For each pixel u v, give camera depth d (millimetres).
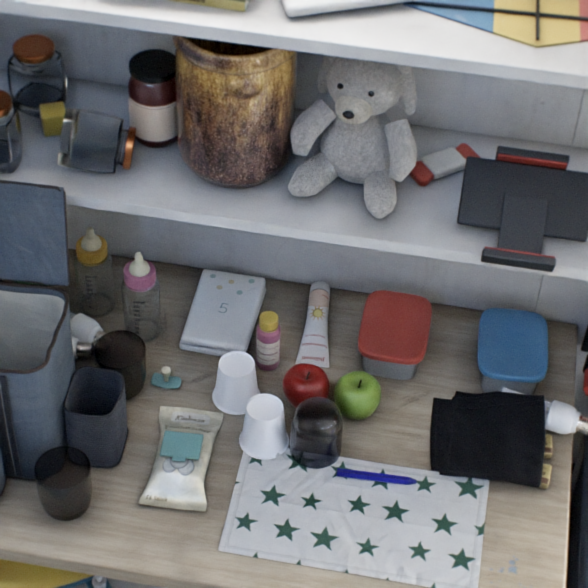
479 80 2050
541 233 1920
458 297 2364
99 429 2041
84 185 2005
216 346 2254
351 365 2269
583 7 1793
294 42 1738
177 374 2245
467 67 1718
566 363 2286
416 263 2327
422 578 1989
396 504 2078
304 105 2140
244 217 1967
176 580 1981
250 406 2109
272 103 1905
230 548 2015
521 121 2088
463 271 2320
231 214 1971
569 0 1803
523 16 1774
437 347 2303
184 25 1750
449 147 2089
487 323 2262
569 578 2423
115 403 2134
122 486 2087
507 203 1934
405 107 1936
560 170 1944
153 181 2015
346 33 1742
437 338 2317
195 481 2070
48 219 1959
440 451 2148
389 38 1738
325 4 1753
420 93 2085
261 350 2222
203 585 1977
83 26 2111
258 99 1888
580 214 1927
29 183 1929
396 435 2171
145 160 2047
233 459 2129
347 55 1737
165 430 2139
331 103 2128
